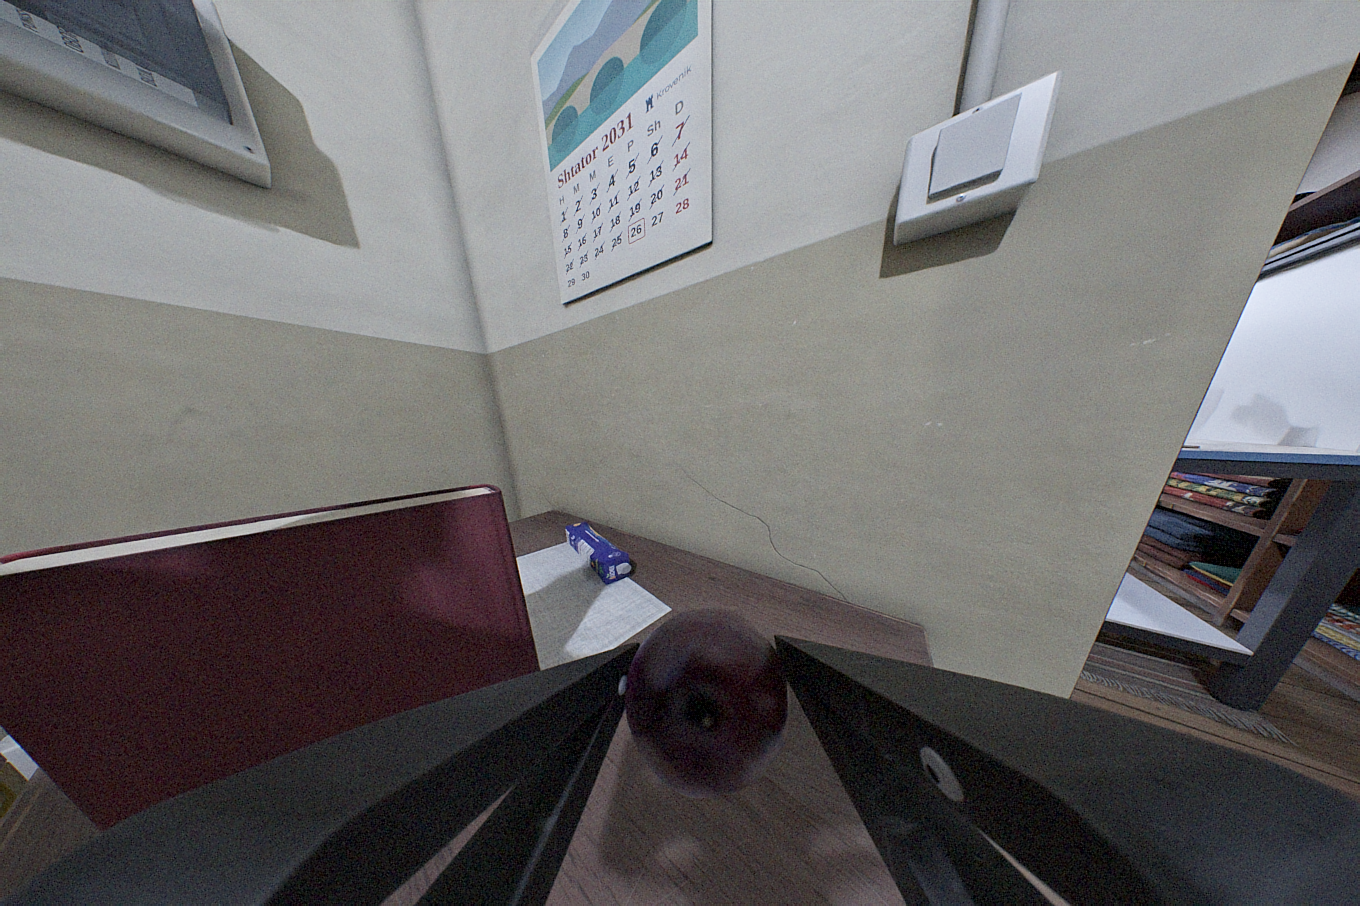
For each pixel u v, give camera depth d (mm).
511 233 511
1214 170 152
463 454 659
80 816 151
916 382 242
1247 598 940
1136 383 182
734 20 254
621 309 407
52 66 280
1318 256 714
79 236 327
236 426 422
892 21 203
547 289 491
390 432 556
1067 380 197
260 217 417
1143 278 171
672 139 305
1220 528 1172
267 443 445
